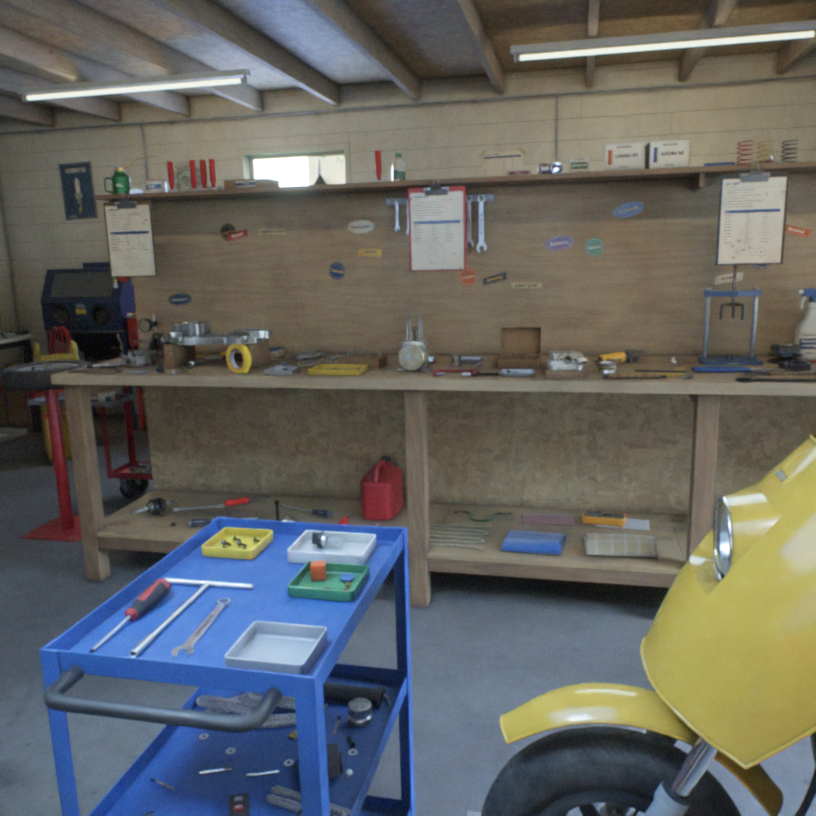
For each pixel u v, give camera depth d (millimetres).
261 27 4107
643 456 3192
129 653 1115
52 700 1001
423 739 2124
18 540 3715
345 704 1528
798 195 2860
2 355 6458
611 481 3244
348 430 3463
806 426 3024
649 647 1128
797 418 3026
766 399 3037
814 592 921
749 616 967
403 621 1571
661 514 3213
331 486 3541
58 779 1131
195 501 3545
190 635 1178
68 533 3775
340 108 5583
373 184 2997
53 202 6305
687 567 1123
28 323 6601
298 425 3513
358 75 5285
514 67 5171
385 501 3196
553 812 1198
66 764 1121
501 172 5464
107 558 3257
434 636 2687
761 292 2813
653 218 2990
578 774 1160
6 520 4006
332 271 3323
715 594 1018
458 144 5491
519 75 5304
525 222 3100
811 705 919
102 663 1071
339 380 2754
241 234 3381
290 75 4657
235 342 3018
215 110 5837
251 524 1600
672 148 2759
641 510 3241
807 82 4927
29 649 2672
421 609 2892
